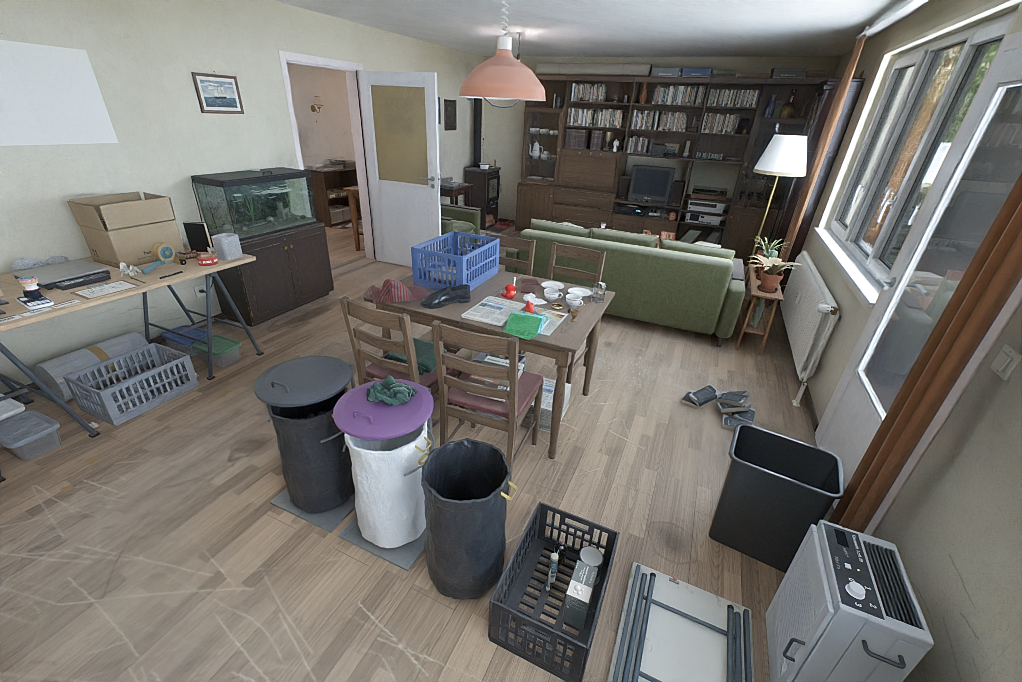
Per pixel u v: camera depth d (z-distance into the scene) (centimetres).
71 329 291.8
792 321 354.4
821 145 380.9
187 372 285.9
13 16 241.0
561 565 190.0
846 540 142.3
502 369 190.2
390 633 163.0
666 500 224.8
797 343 325.0
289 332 367.1
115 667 150.8
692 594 179.2
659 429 275.4
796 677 139.4
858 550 139.3
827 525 147.2
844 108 390.7
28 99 251.9
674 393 312.1
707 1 293.8
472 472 181.7
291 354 335.8
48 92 258.3
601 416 284.4
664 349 370.4
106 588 174.0
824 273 349.3
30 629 160.5
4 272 258.7
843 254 327.3
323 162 680.8
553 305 250.8
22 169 255.9
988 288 121.4
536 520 190.2
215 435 252.8
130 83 290.7
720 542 203.2
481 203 687.7
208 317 290.6
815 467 192.2
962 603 131.8
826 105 394.7
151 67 298.9
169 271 270.8
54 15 254.2
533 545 196.2
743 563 195.3
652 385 320.0
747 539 194.8
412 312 238.6
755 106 538.3
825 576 134.3
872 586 128.8
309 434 184.5
